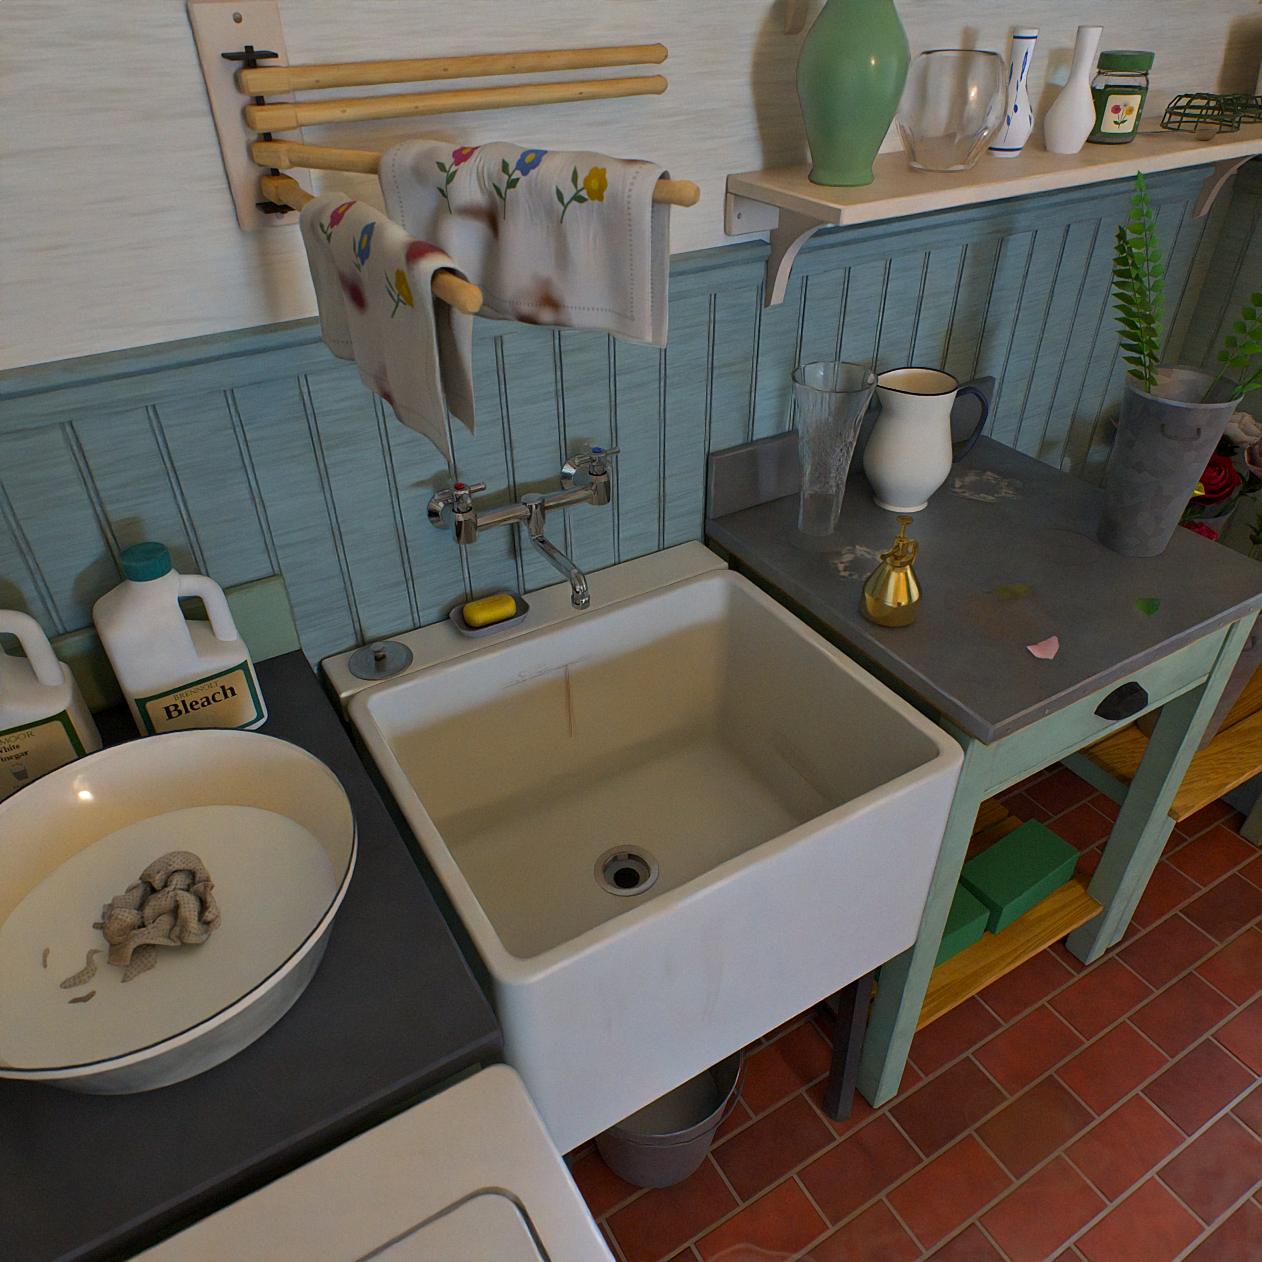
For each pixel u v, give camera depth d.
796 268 1.377
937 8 1.295
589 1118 1.093
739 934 1.058
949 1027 1.803
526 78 1.067
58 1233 0.691
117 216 0.935
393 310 0.751
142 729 1.056
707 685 1.562
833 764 1.354
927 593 1.354
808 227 1.266
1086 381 1.903
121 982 0.812
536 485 1.348
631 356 1.322
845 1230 1.522
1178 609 1.316
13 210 0.891
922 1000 1.524
